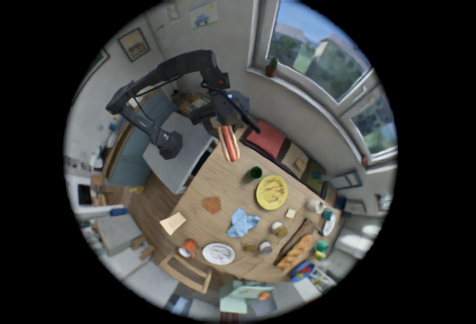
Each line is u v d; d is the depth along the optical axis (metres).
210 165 0.488
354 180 0.389
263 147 0.788
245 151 0.508
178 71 0.104
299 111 0.531
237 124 0.232
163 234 0.893
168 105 0.885
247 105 0.106
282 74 0.429
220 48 0.377
